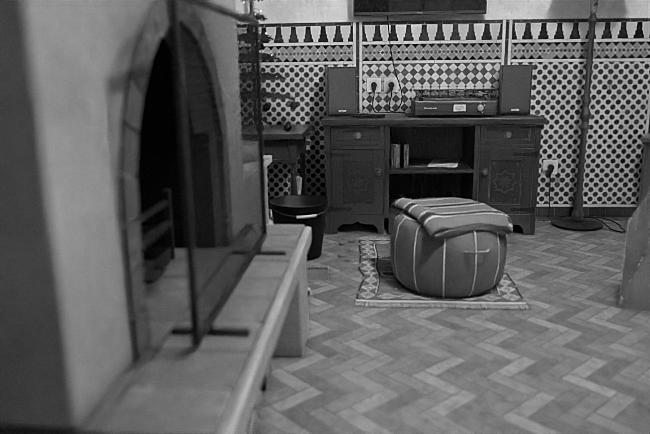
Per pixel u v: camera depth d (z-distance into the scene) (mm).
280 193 3729
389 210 3373
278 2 3473
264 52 3540
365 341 2007
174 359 1069
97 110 916
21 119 753
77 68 852
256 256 1656
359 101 3569
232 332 1160
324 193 3711
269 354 1191
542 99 3495
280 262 1604
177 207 1715
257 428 1525
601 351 1908
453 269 2286
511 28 3417
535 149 3146
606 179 3575
